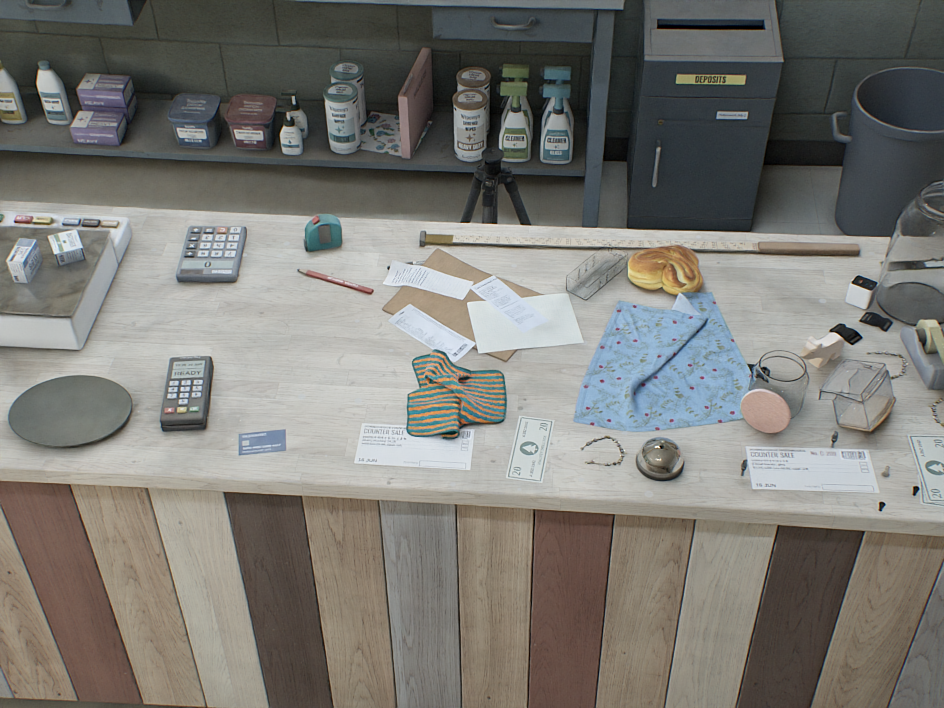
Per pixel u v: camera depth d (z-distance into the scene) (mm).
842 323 2527
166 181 4485
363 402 2398
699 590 2420
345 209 4355
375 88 4408
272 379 2447
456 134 4141
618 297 2598
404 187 4439
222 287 2646
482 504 2256
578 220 4284
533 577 2443
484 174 3401
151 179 4495
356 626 2612
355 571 2482
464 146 4148
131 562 2525
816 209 4292
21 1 3756
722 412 2358
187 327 2559
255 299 2617
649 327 2528
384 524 2373
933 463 2262
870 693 2593
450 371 2434
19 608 2666
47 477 2312
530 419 2357
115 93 4290
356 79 4197
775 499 2210
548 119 4086
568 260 2686
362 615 2583
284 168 4532
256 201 4395
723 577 2385
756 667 2574
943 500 2202
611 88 4324
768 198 4343
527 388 2415
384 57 4322
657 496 2219
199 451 2318
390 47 4294
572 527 2327
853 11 4070
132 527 2446
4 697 3032
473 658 2653
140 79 4479
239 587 2553
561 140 4100
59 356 2505
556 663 2636
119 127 4266
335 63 4243
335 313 2581
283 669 2746
